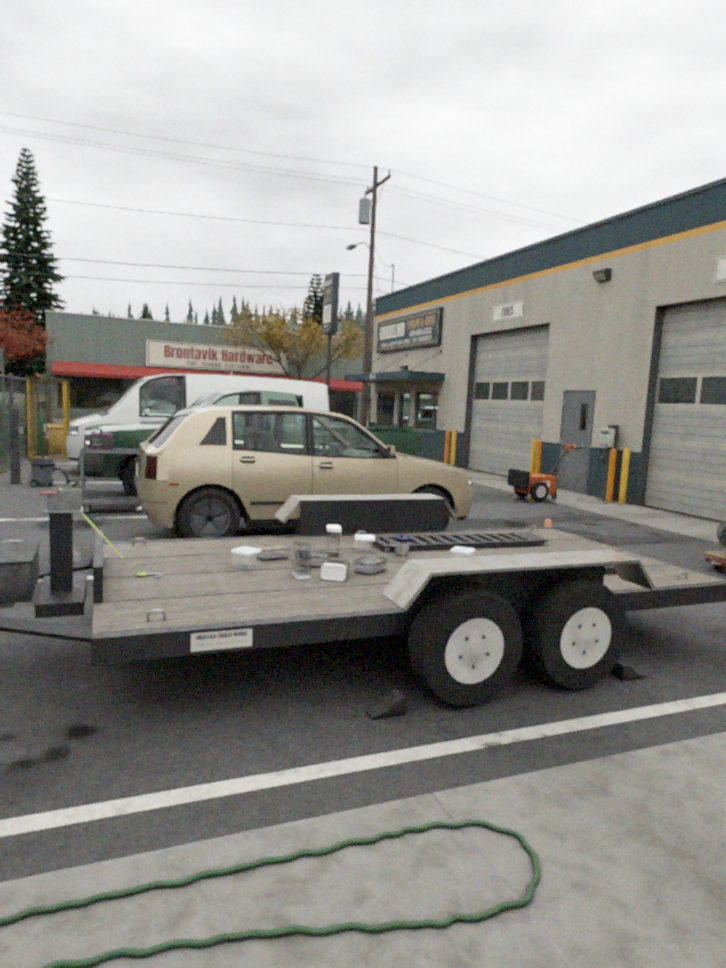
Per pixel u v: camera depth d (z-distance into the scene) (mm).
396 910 2089
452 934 2005
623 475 11907
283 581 4040
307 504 5461
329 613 3473
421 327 19838
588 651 3789
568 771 2952
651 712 3586
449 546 5190
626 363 12217
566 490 13810
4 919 1955
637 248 11962
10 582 3511
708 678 4100
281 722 3274
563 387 13892
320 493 6972
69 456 12256
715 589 4481
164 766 2836
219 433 6583
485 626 3485
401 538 4838
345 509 5599
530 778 2880
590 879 2272
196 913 2038
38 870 2188
